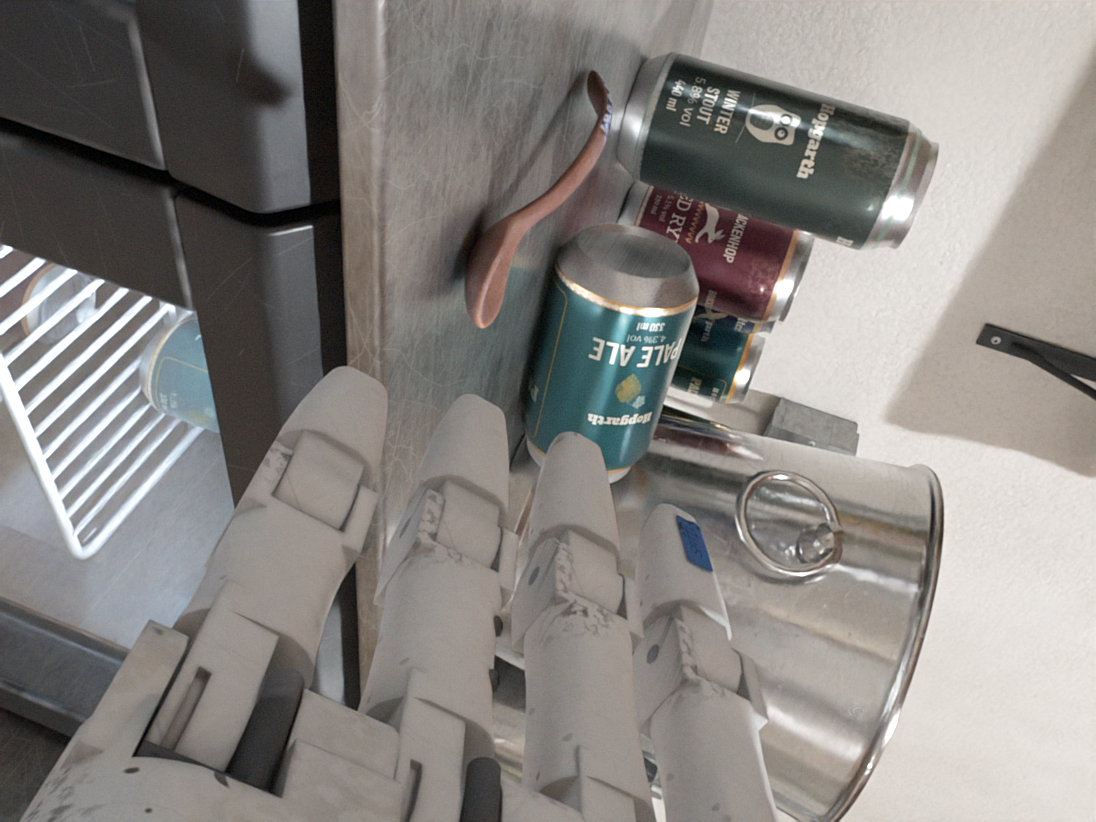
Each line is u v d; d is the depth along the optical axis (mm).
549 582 125
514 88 278
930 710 1228
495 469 137
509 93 275
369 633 355
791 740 453
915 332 854
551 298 417
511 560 121
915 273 815
